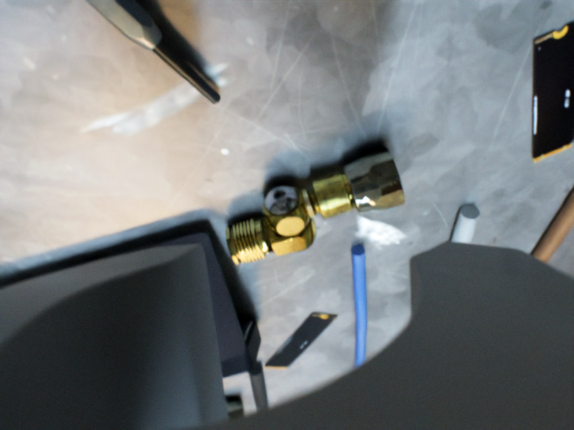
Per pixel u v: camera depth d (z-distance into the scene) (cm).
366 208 22.4
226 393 40.5
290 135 21.6
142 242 24.7
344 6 17.7
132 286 8.0
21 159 19.6
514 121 23.9
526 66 21.5
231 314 24.8
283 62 18.8
